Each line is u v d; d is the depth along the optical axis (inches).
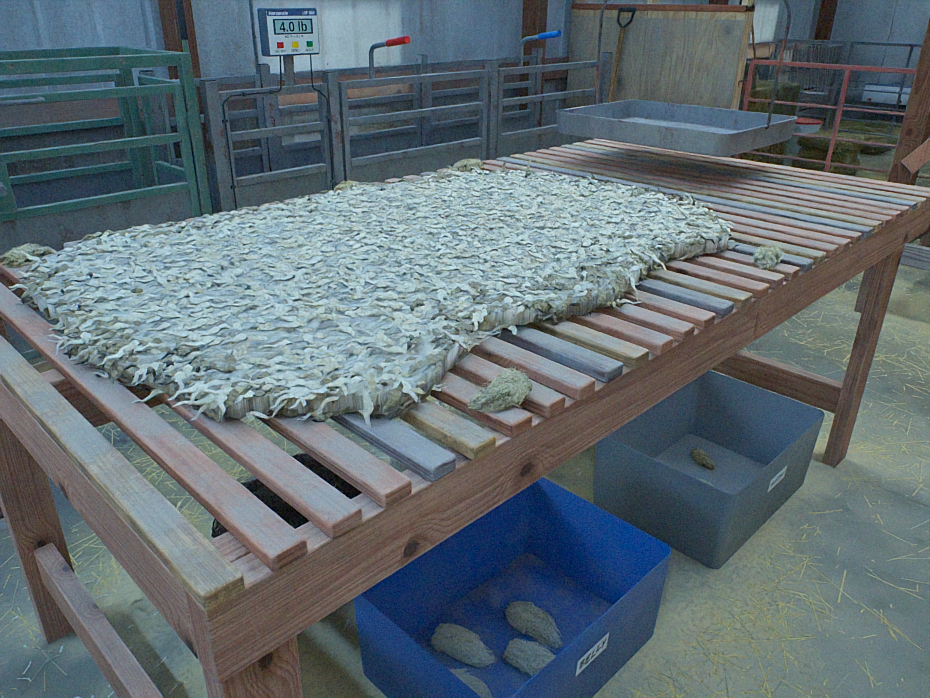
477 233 54.60
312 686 59.66
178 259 49.65
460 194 66.68
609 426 40.09
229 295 44.25
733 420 89.83
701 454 88.59
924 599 68.77
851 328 125.73
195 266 48.61
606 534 65.92
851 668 61.59
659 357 41.79
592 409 38.15
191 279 45.60
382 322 40.52
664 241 54.14
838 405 85.46
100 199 101.04
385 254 51.01
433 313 41.44
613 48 195.03
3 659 61.90
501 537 70.42
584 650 54.06
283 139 153.94
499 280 45.42
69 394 39.09
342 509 27.53
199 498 28.68
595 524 66.57
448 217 60.42
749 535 75.86
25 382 36.44
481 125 149.18
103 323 39.31
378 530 28.97
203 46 136.29
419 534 30.95
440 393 36.23
